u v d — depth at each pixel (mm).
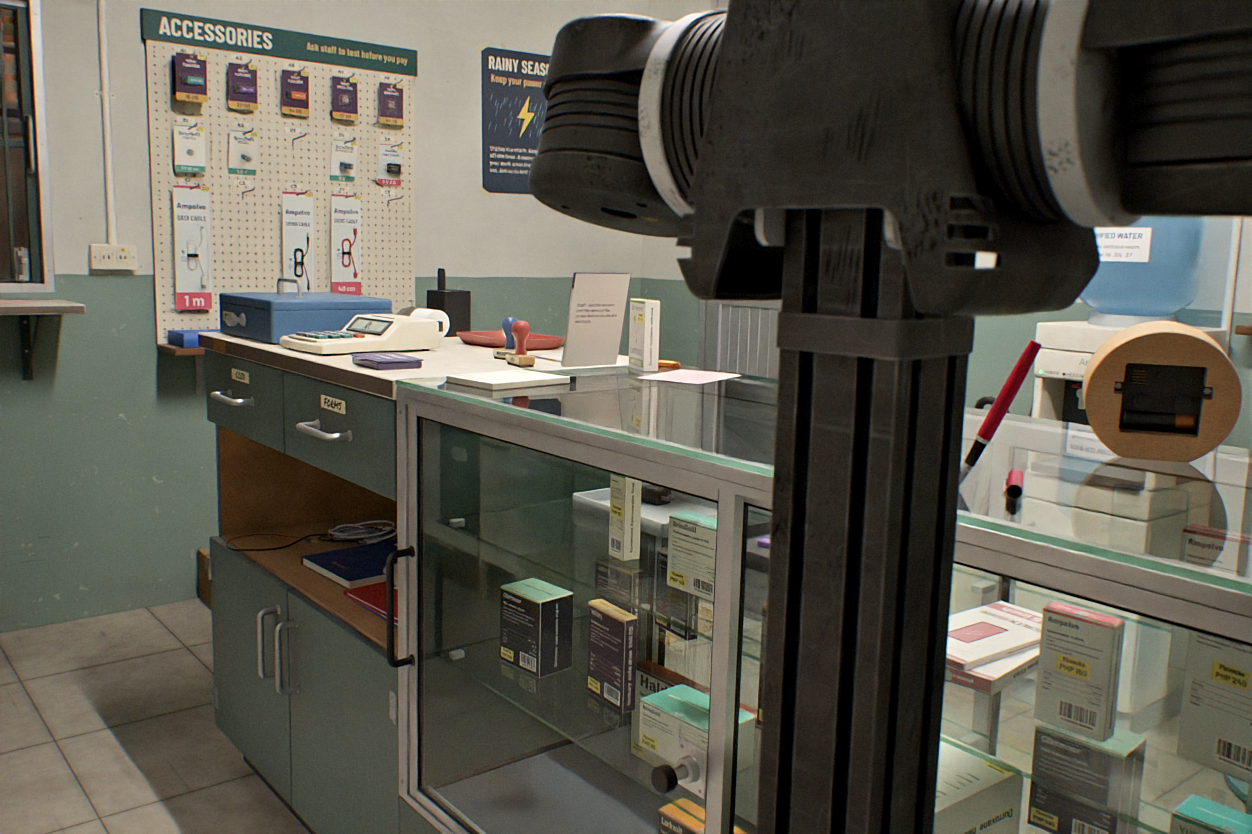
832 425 455
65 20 2866
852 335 442
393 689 1560
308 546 2127
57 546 3025
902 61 390
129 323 3068
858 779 461
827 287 451
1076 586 716
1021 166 379
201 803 2093
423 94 3554
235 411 2009
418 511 1466
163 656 2825
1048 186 379
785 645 485
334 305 1971
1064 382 2630
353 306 1994
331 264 3408
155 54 2999
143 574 3185
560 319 4031
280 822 2033
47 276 2919
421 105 3555
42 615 3024
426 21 3527
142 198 3046
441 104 3601
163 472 3183
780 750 493
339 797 1749
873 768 457
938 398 457
